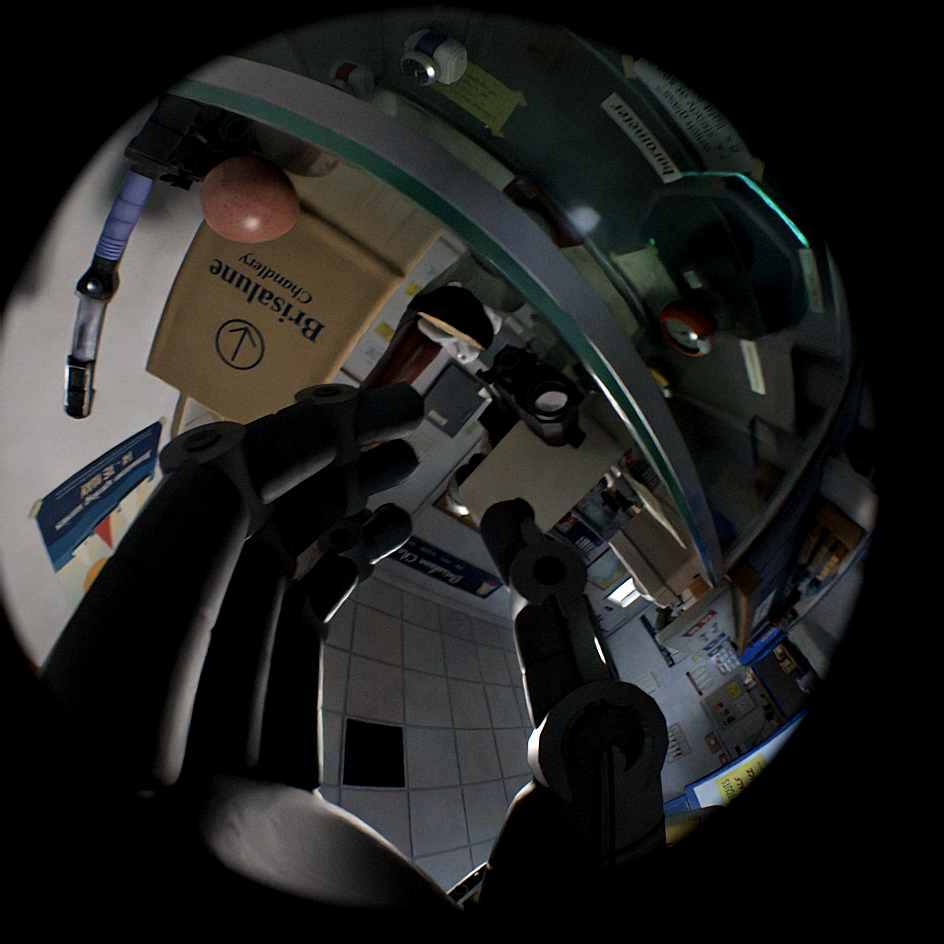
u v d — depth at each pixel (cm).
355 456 6.6
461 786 153.5
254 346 28.4
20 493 18.1
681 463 15.7
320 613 6.7
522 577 5.9
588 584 382.0
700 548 20.8
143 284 31.8
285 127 6.0
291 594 6.4
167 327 23.9
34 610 21.2
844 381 14.0
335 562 7.6
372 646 237.4
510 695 280.4
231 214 10.5
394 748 161.3
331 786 112.0
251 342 28.1
